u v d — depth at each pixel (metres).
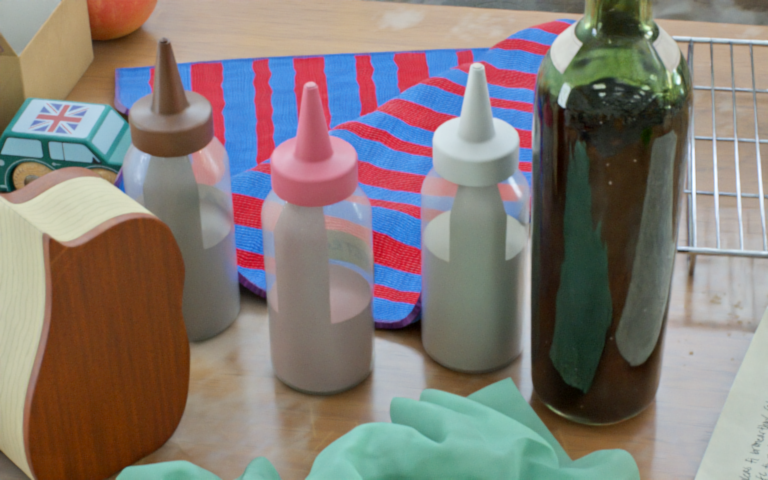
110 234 0.868
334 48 1.307
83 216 0.875
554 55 0.868
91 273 0.871
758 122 1.216
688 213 1.125
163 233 0.892
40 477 0.908
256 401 0.990
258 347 1.028
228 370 1.012
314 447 0.958
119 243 0.875
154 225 0.885
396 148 1.170
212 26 1.336
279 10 1.355
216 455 0.954
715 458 0.943
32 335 0.880
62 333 0.876
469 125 0.935
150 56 1.301
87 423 0.914
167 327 0.923
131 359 0.915
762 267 1.082
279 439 0.964
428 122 1.194
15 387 0.891
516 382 0.999
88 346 0.891
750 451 0.949
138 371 0.922
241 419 0.978
